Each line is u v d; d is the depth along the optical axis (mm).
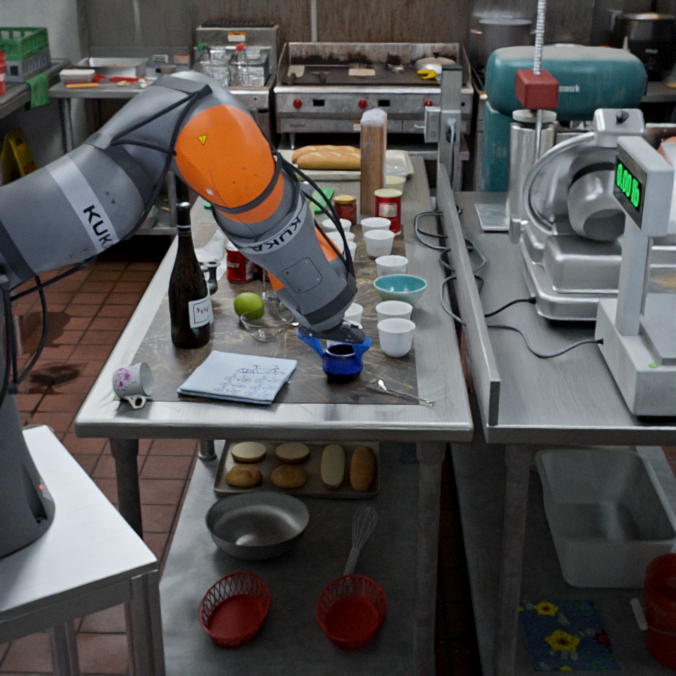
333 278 1777
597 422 1960
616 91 3428
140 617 1518
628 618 2535
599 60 3416
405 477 3075
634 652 2423
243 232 1635
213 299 2532
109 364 2192
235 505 2833
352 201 3047
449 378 2133
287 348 2266
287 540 2637
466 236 2992
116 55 5718
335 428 1958
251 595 2564
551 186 2425
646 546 2574
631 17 5271
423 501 2095
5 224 1456
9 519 1509
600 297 2338
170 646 2393
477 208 3192
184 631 2441
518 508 2057
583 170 2384
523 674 2355
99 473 3595
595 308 2336
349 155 3654
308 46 5618
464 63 5462
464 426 1953
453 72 3305
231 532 2791
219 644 2380
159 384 2102
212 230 3034
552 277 2366
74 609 1457
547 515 2911
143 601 1512
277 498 2842
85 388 4199
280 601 2543
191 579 2623
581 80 3417
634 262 2001
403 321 2251
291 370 2147
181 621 2474
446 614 2905
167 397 2049
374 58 5633
